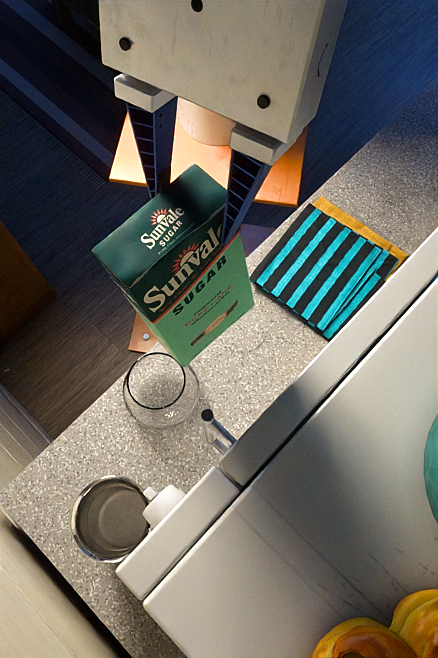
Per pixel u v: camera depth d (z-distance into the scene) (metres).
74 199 1.880
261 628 0.388
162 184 0.345
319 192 0.823
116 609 0.634
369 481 0.421
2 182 1.906
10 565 0.604
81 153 1.937
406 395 0.444
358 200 0.818
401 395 0.444
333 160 1.926
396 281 0.480
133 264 0.327
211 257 0.370
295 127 0.259
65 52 2.096
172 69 0.269
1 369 1.676
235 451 0.431
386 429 0.434
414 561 0.402
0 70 2.068
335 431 0.434
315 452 0.429
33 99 2.020
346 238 0.785
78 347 1.699
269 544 0.407
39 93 2.030
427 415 0.438
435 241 0.493
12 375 1.670
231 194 0.319
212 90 0.265
